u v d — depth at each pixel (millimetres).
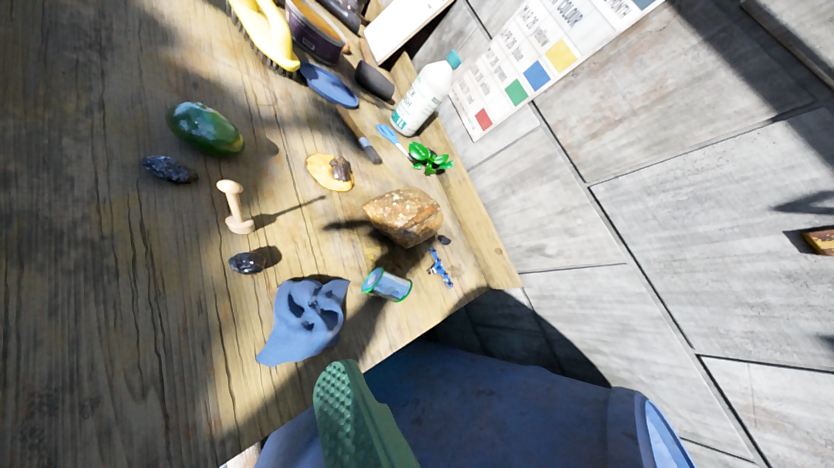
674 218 289
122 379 120
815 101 209
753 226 244
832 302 217
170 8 237
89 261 129
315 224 247
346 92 416
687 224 281
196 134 168
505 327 531
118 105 170
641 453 146
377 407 75
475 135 501
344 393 79
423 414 239
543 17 363
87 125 153
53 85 150
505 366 325
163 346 135
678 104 271
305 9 357
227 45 270
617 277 345
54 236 125
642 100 294
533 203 428
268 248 201
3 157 124
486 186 505
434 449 195
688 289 289
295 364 178
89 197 140
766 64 223
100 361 118
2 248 112
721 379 279
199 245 168
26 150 131
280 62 287
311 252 229
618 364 362
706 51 249
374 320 247
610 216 340
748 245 248
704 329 284
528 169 425
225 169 205
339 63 452
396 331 261
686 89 265
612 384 373
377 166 386
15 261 113
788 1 210
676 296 299
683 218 283
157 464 116
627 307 341
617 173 328
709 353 286
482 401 232
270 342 166
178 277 152
